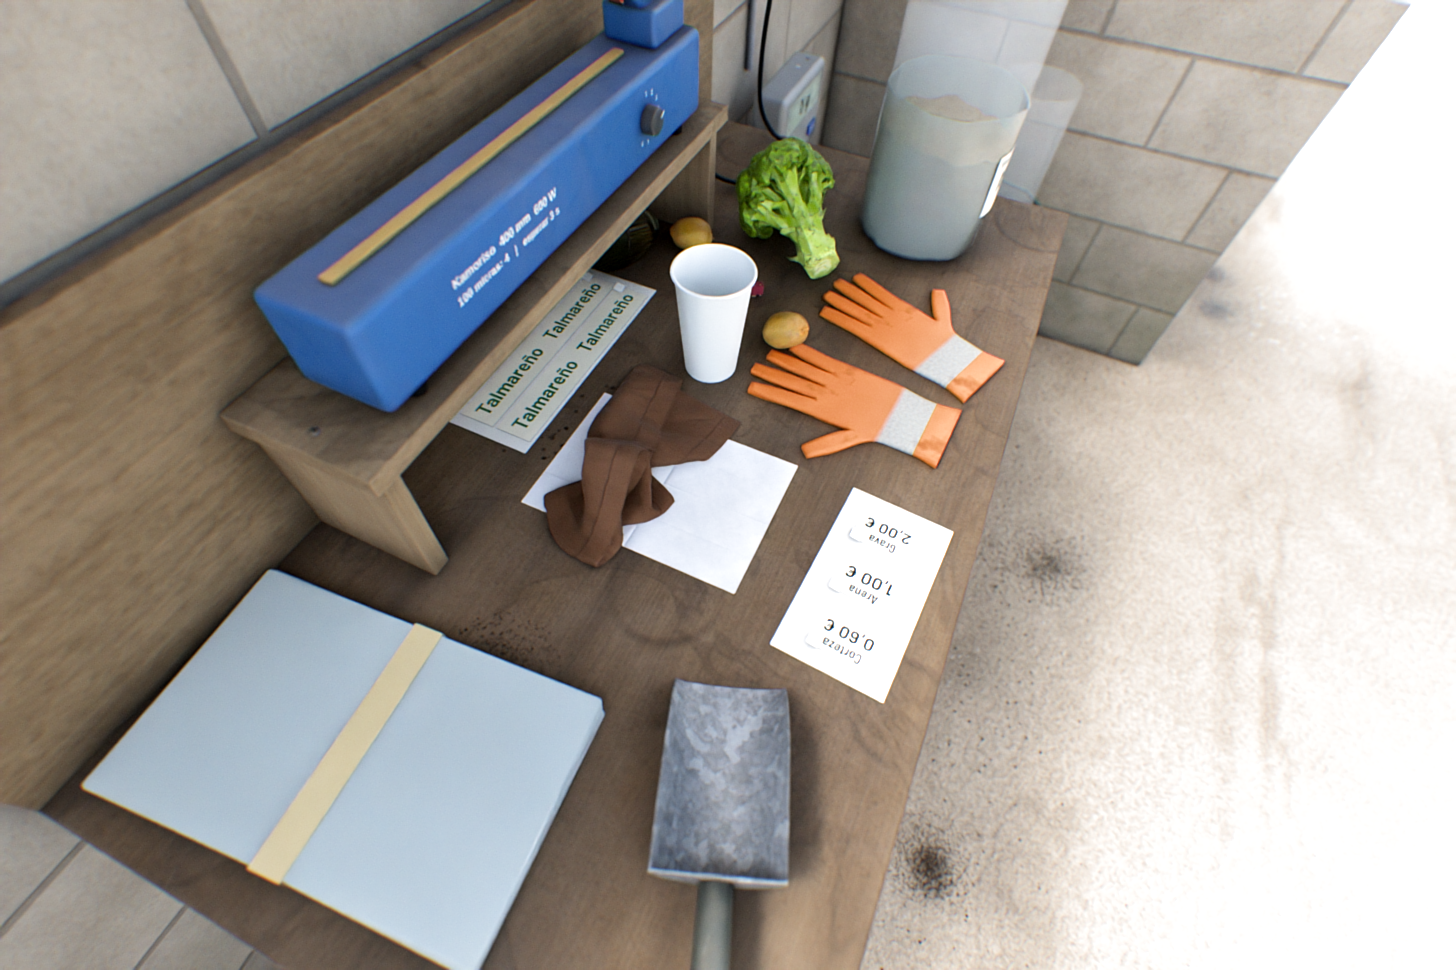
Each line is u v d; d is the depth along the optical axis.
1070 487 1.806
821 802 0.546
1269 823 1.350
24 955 0.587
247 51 0.484
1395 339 2.200
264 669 0.575
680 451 0.724
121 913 0.665
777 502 0.710
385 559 0.655
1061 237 1.001
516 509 0.693
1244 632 1.585
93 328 0.434
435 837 0.509
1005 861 1.292
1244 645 1.566
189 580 0.563
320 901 0.492
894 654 0.620
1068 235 1.874
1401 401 2.040
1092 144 1.687
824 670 0.608
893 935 1.217
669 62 0.702
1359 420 1.989
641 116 0.691
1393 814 1.371
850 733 0.579
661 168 0.754
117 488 0.484
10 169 0.394
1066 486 1.807
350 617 0.605
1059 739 1.427
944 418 0.778
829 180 0.895
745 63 1.282
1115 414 1.964
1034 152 1.755
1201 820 1.348
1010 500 1.774
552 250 0.635
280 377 0.556
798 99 1.249
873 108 1.841
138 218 0.460
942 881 1.267
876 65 1.759
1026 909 1.248
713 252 0.740
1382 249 2.482
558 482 0.713
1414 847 1.338
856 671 0.609
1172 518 1.762
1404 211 2.629
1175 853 1.312
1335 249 2.472
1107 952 1.216
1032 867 1.288
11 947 0.573
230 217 0.486
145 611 0.538
